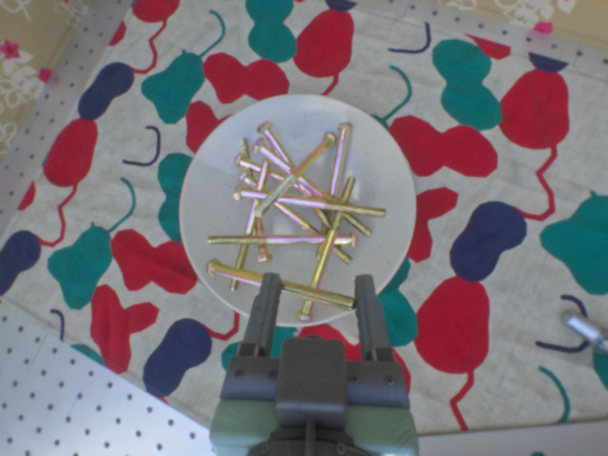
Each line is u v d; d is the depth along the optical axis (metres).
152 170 0.348
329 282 0.285
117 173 0.353
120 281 0.330
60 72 0.388
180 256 0.327
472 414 0.269
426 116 0.318
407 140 0.316
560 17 0.297
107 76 0.377
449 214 0.299
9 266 0.351
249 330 0.162
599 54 0.307
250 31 0.362
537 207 0.290
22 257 0.350
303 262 0.298
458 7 0.332
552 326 0.272
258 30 0.361
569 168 0.292
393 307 0.292
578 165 0.292
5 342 0.337
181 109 0.356
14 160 0.375
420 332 0.285
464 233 0.295
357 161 0.302
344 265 0.288
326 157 0.311
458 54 0.325
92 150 0.362
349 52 0.341
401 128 0.319
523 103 0.308
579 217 0.284
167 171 0.345
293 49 0.351
